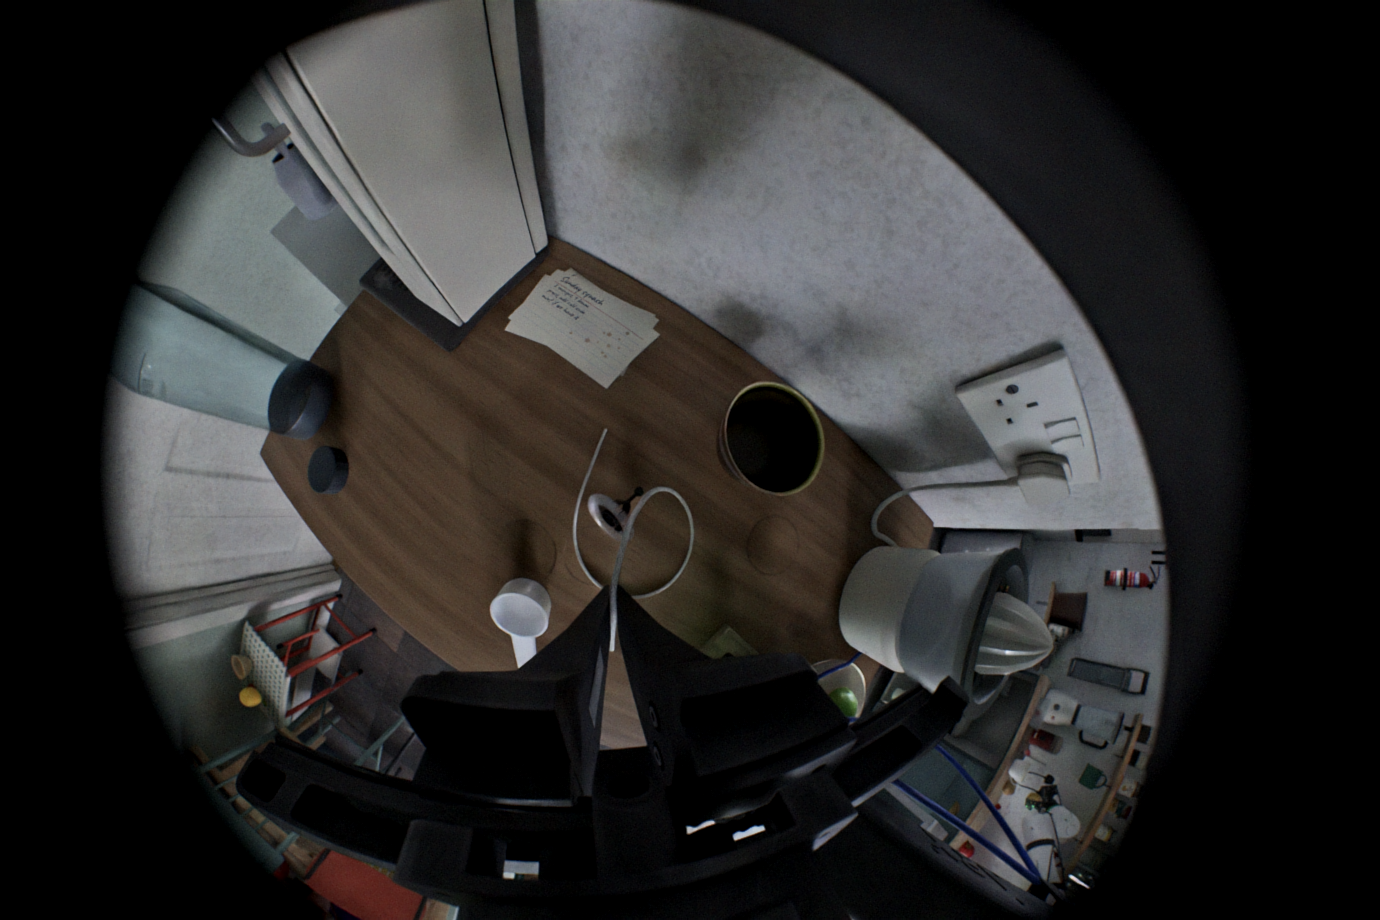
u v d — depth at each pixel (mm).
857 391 237
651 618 83
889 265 126
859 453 297
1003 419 141
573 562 214
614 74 80
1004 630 118
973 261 90
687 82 79
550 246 240
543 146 141
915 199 85
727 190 137
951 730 786
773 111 81
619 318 244
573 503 220
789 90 68
